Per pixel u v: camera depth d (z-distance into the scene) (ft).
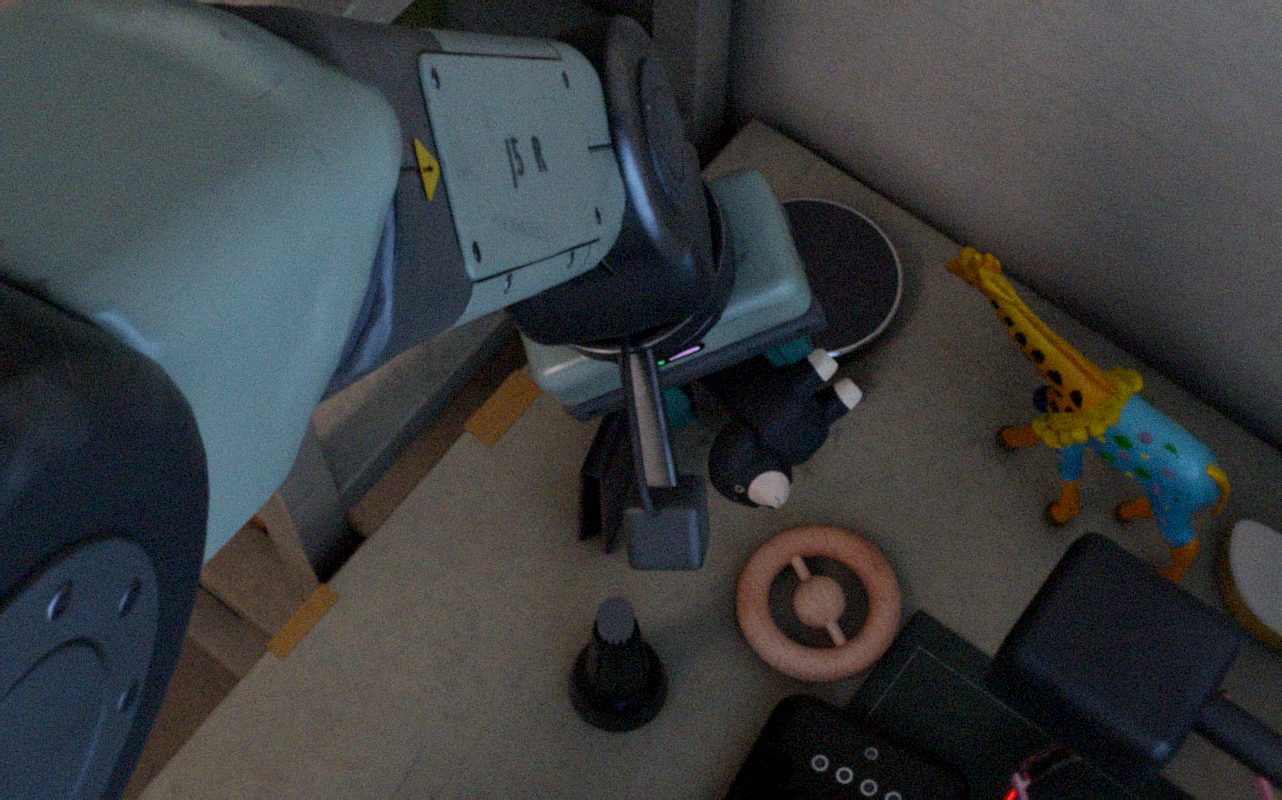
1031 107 3.138
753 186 1.912
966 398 3.362
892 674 3.097
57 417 0.542
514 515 3.248
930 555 3.213
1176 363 3.422
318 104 0.831
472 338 3.381
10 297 0.596
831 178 3.593
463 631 3.143
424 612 3.160
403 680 3.100
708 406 3.352
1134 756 2.112
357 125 0.839
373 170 0.844
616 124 1.480
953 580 3.190
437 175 1.037
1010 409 3.351
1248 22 2.624
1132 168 3.076
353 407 3.312
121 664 0.657
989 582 3.188
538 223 1.218
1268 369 3.235
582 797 3.004
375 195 0.851
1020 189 3.343
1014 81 3.114
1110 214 3.216
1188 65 2.786
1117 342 3.505
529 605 3.167
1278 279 3.027
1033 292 3.473
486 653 3.125
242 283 0.742
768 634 3.063
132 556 0.625
